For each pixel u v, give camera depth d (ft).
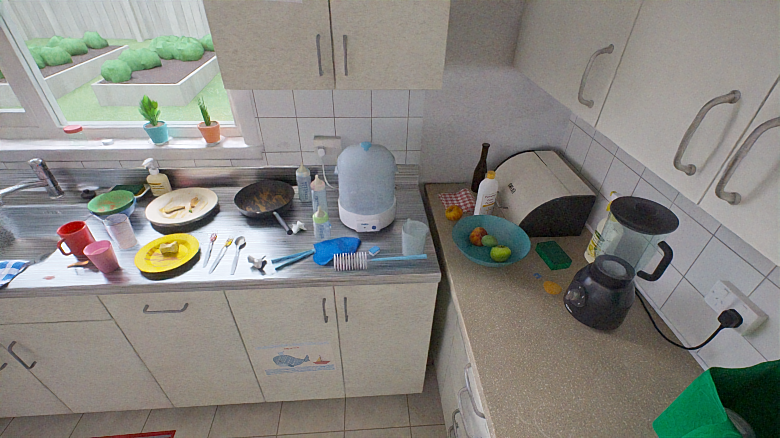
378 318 4.403
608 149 4.308
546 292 3.791
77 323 4.070
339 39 3.319
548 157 4.986
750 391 2.530
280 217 4.412
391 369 5.107
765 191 1.701
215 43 3.265
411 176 5.419
